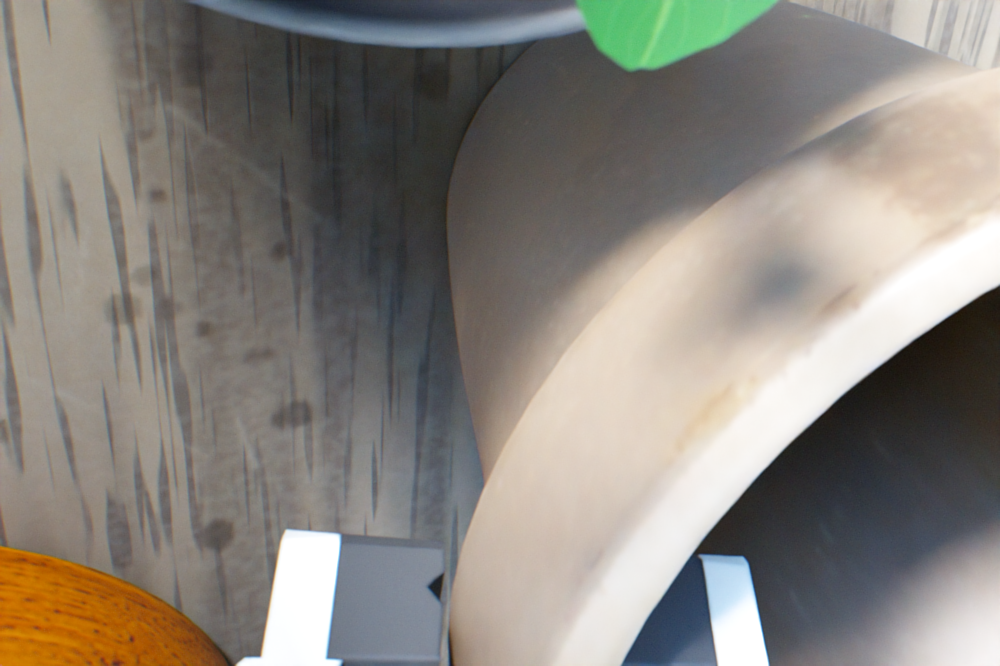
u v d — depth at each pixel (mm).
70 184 161
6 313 166
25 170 158
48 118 156
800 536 204
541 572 111
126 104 159
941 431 210
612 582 105
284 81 168
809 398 104
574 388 114
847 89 142
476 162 172
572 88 162
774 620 193
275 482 203
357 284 191
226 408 191
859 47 155
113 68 156
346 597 123
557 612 108
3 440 175
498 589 116
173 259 174
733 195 116
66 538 189
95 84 156
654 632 131
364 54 172
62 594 183
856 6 212
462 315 164
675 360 109
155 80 160
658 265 115
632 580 105
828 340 103
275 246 181
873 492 209
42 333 170
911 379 214
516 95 172
